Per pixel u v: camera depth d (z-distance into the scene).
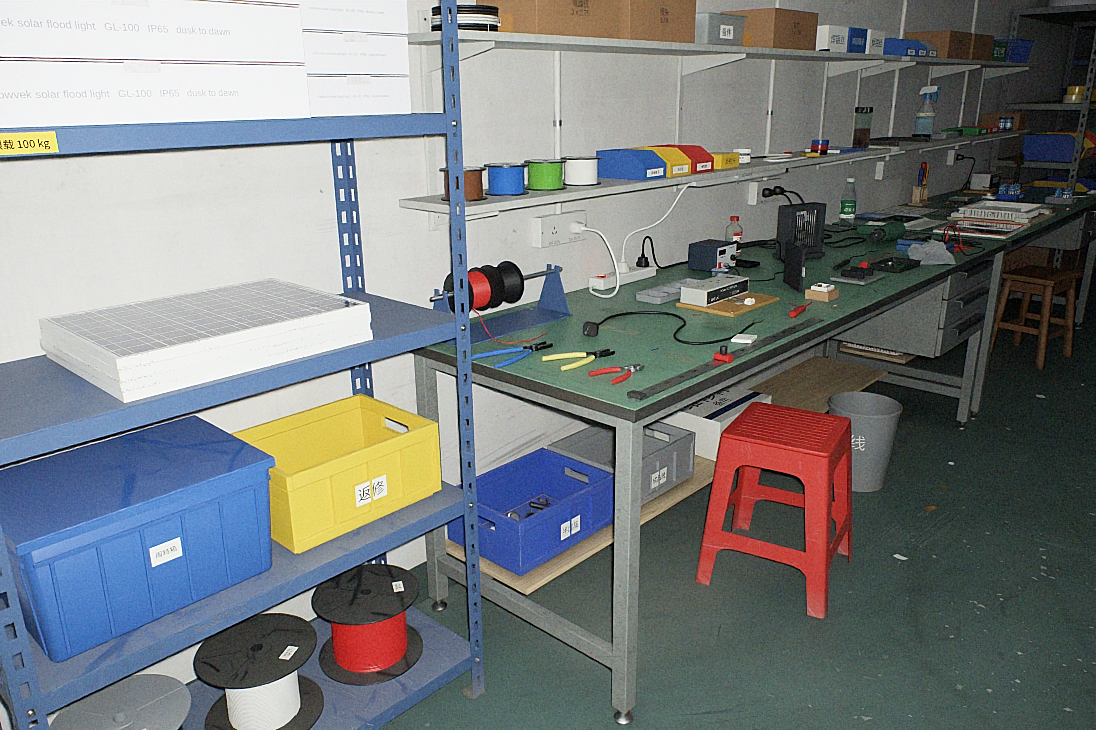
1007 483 2.994
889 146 3.559
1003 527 2.695
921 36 3.783
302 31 1.311
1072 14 5.135
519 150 2.258
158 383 1.276
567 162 2.203
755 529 2.700
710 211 3.019
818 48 2.962
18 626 1.178
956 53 3.807
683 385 1.710
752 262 2.888
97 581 1.301
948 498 2.890
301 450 1.851
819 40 2.953
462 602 2.330
